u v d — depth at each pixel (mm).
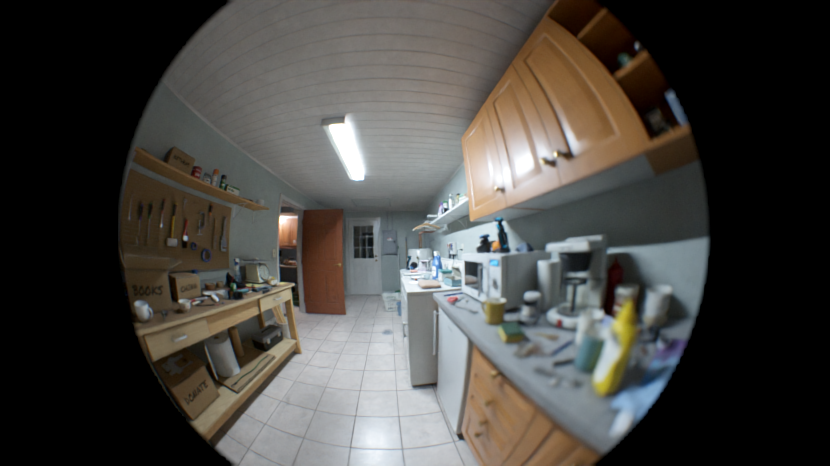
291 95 826
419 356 1195
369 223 4736
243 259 1384
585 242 394
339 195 3268
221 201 1042
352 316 2899
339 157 1727
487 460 248
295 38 403
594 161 325
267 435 290
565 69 293
